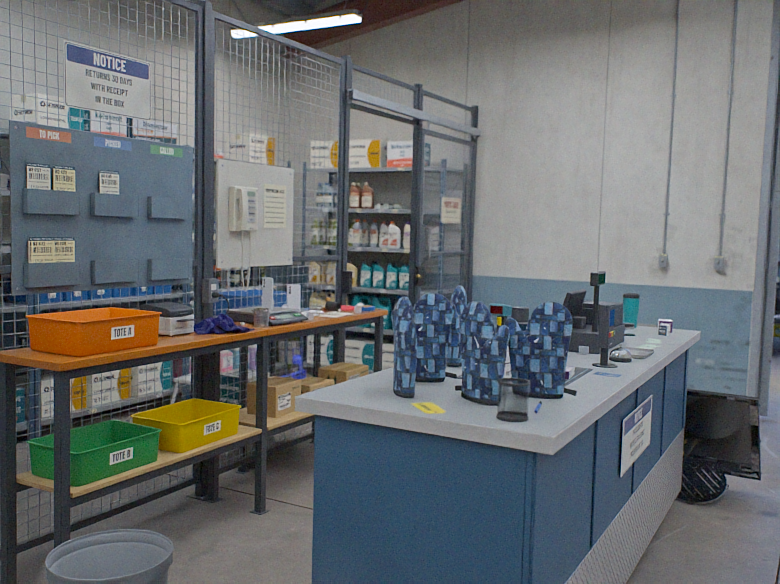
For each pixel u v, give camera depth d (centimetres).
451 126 612.0
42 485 287.0
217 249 393.5
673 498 378.9
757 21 566.5
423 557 202.8
